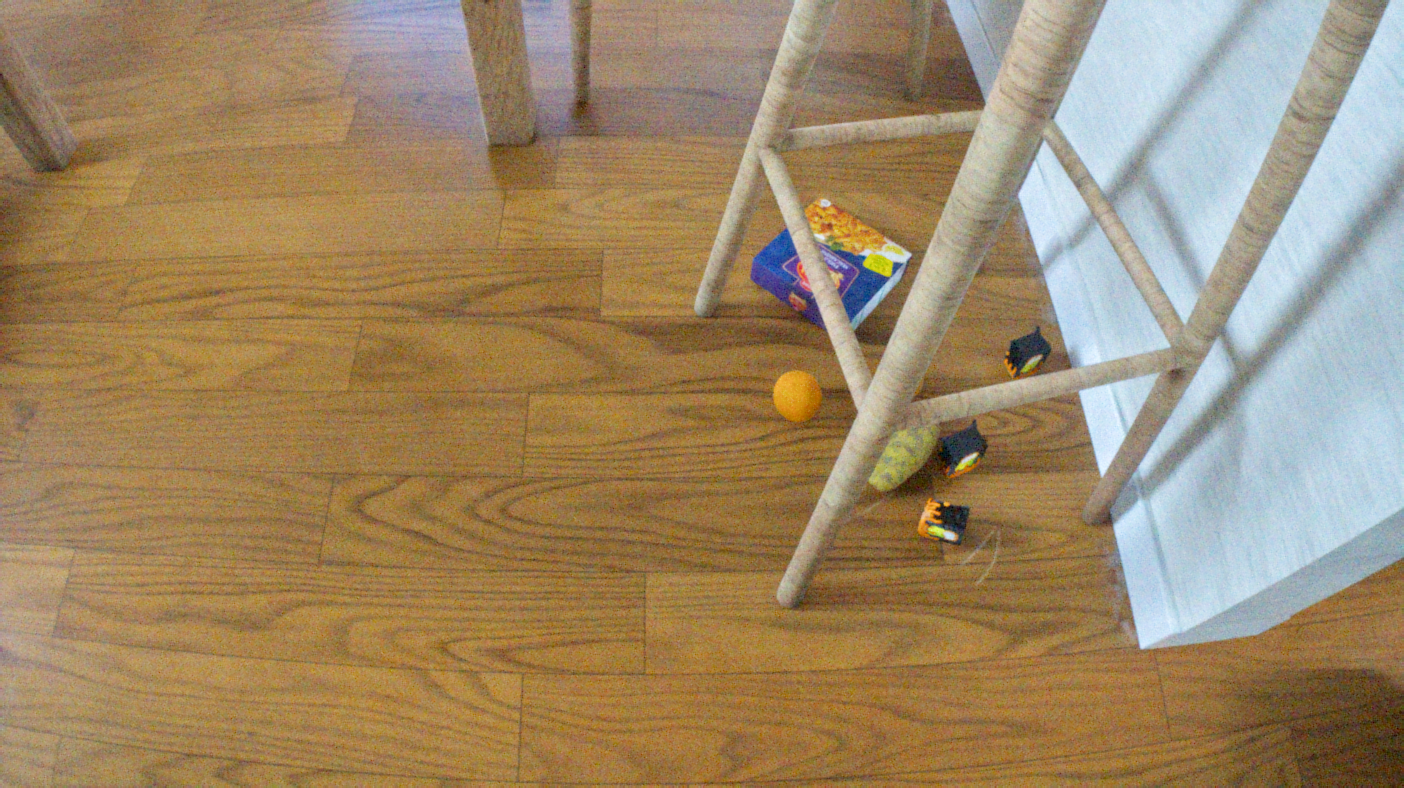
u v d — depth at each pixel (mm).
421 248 959
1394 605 749
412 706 690
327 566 754
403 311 911
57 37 1206
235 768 648
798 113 1102
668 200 1008
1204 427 665
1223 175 628
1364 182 467
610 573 764
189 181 1015
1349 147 479
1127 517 772
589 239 972
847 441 567
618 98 1106
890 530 794
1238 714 694
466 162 1035
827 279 599
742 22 1209
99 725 654
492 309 916
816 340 908
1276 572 559
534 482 810
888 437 541
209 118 1082
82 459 797
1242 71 590
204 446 813
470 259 952
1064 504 812
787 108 629
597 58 1152
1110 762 675
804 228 623
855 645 734
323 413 840
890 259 923
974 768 675
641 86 1121
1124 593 762
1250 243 475
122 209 988
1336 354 502
